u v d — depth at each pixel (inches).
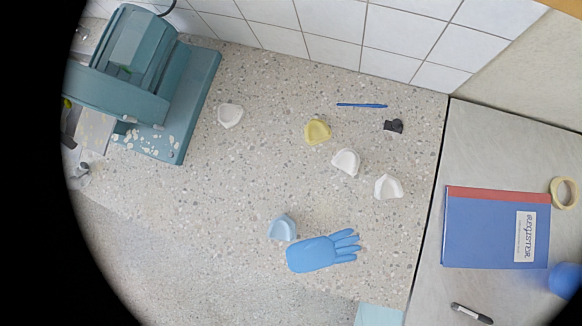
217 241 24.67
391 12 17.50
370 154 26.63
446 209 25.86
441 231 25.64
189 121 26.07
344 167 25.80
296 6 19.63
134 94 18.26
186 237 24.71
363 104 27.50
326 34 22.63
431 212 26.07
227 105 27.26
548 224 24.79
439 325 23.50
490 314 23.61
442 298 24.13
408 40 20.23
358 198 25.65
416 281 24.55
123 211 25.17
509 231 24.73
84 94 15.33
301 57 28.85
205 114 27.61
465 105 28.62
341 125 27.32
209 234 24.81
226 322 53.17
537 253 24.14
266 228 25.00
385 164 26.40
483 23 15.86
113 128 21.61
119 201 25.40
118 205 25.30
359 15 18.78
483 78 23.72
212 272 55.77
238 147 26.80
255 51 29.27
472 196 25.57
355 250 24.38
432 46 20.12
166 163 26.40
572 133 27.86
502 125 28.09
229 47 29.42
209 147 26.80
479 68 21.21
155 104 20.47
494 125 28.10
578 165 26.99
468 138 27.78
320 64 28.89
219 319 53.29
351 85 28.32
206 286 55.00
